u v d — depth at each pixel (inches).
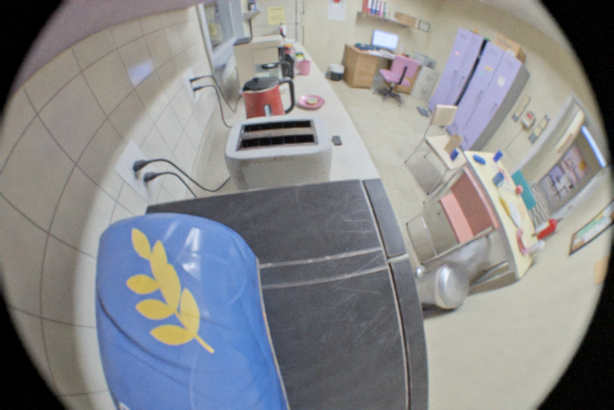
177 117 16.15
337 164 23.46
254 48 23.25
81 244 4.50
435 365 12.79
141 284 2.00
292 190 8.66
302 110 30.08
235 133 15.67
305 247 7.28
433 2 47.40
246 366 2.31
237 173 15.38
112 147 7.35
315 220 7.89
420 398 3.42
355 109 92.55
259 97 19.26
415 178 67.91
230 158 14.20
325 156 14.91
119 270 1.98
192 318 2.15
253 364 2.48
